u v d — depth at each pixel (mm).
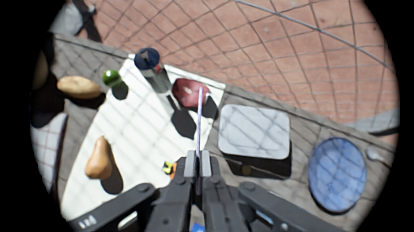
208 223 67
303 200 434
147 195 74
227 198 76
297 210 68
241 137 402
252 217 82
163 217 57
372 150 484
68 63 498
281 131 414
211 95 497
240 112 421
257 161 456
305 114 505
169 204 64
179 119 470
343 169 462
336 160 468
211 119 477
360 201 439
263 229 79
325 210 428
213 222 57
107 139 440
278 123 419
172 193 77
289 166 458
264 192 81
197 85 487
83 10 1410
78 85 433
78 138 436
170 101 483
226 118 414
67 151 423
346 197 430
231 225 56
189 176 94
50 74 482
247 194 79
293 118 499
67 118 446
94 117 456
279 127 416
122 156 431
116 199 70
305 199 435
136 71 502
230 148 395
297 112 505
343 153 473
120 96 476
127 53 521
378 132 684
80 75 489
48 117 431
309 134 488
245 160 455
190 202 87
